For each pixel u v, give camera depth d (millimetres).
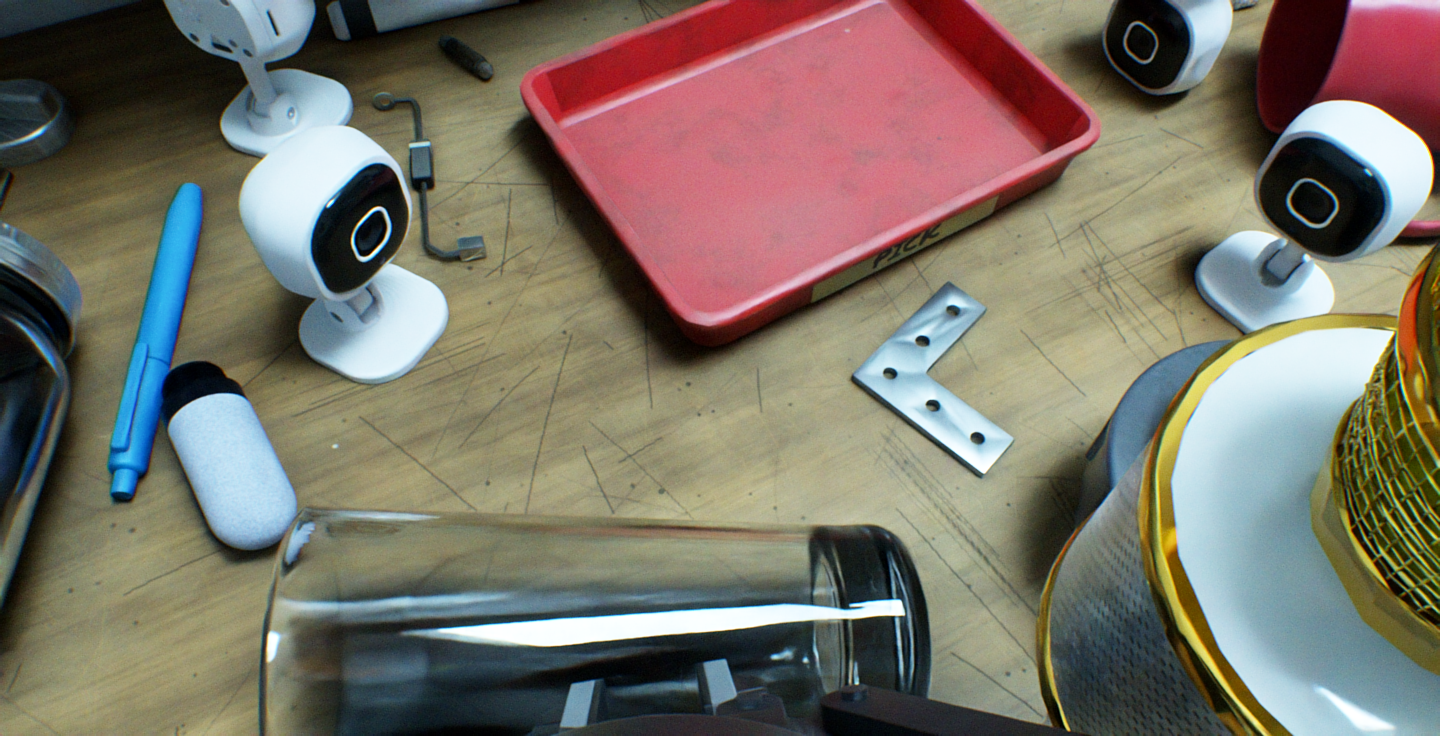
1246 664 134
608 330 400
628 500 363
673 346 398
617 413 381
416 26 486
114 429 352
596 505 361
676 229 423
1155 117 476
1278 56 484
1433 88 415
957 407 384
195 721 317
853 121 460
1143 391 325
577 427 377
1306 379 155
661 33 451
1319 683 131
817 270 382
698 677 215
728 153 447
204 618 334
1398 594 126
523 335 397
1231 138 471
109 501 354
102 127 444
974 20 466
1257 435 150
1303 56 484
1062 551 200
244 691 323
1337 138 350
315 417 375
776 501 365
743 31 475
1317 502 141
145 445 357
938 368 398
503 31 487
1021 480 374
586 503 361
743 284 410
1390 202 346
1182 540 143
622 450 373
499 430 375
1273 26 481
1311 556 139
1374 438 123
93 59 465
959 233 434
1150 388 326
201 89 458
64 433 367
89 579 339
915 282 419
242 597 338
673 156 444
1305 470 146
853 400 389
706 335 384
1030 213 441
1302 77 484
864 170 445
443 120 455
